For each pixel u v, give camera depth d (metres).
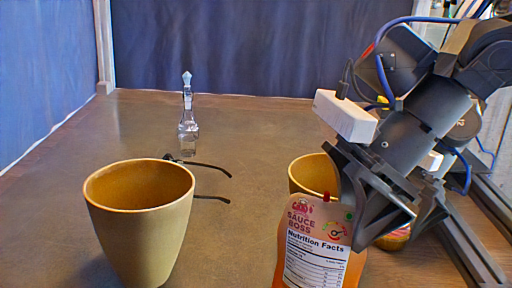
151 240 0.554
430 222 0.727
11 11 0.917
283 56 1.443
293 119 1.298
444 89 0.438
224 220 0.792
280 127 1.233
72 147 1.045
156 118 1.251
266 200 0.864
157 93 1.470
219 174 0.955
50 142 1.068
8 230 0.734
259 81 1.472
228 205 0.840
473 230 0.804
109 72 1.436
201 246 0.719
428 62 0.429
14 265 0.655
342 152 0.458
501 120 1.908
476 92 0.412
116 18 1.413
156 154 1.032
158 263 0.586
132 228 0.536
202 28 1.413
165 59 1.457
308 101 1.470
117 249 0.560
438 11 2.641
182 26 1.416
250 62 1.456
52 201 0.823
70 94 1.246
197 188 0.894
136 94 1.449
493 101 1.873
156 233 0.551
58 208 0.802
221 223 0.783
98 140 1.090
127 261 0.571
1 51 0.891
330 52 1.429
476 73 0.406
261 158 1.040
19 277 0.632
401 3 1.363
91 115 1.248
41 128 1.078
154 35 1.436
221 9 1.383
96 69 1.429
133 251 0.558
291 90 1.484
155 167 0.661
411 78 0.437
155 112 1.296
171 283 0.636
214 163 1.003
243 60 1.454
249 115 1.311
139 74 1.481
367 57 0.440
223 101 1.426
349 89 1.470
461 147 0.701
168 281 0.640
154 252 0.568
